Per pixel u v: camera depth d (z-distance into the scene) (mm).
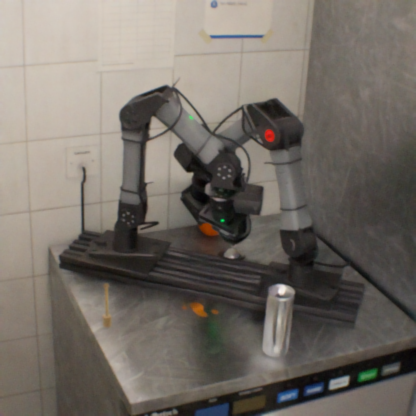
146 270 1926
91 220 2153
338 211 2146
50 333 2255
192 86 2104
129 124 1815
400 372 1848
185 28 2023
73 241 2056
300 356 1708
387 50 1839
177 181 2211
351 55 1983
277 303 1635
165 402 1570
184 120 1802
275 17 2114
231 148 1919
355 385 1799
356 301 1853
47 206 2081
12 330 2199
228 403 1654
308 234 1844
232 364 1670
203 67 2093
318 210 2245
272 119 1775
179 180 2213
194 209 2152
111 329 1766
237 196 1849
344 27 1993
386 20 1824
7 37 1846
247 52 2126
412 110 1784
